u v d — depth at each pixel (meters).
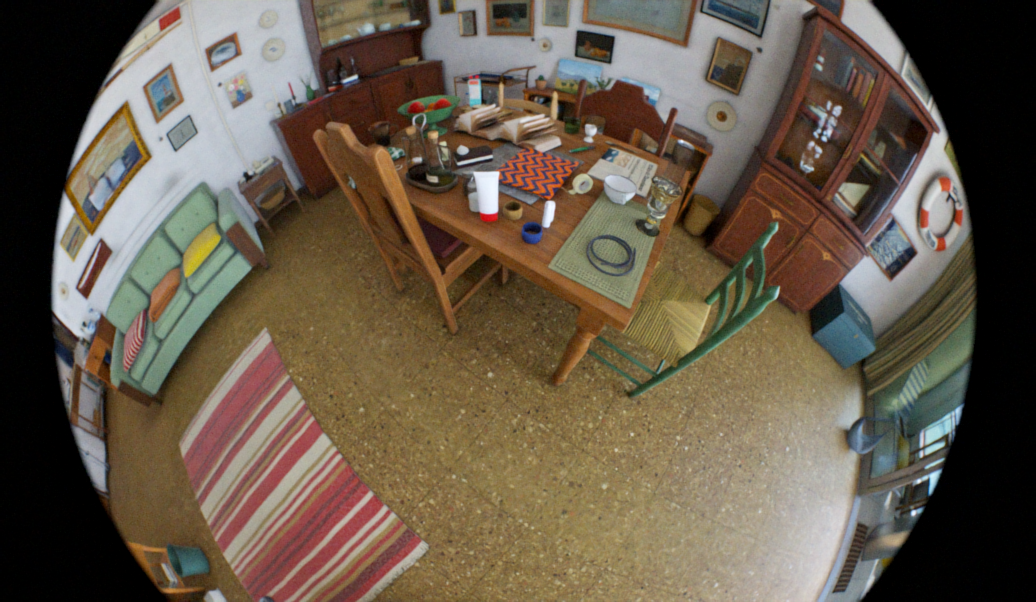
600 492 0.869
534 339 1.271
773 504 0.674
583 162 0.820
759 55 0.713
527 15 1.378
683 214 1.905
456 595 0.596
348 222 1.773
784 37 0.492
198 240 0.967
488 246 0.592
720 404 1.048
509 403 1.095
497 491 0.880
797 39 0.431
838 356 1.062
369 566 0.622
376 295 1.398
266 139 1.463
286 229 1.771
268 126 1.408
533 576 0.663
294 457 0.852
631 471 0.912
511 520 0.811
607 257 0.569
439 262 0.947
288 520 0.659
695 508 0.773
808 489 0.643
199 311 1.040
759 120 1.021
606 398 1.104
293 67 1.245
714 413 1.025
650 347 0.786
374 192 0.686
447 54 2.042
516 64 1.814
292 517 0.674
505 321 1.324
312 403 1.025
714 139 1.347
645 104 0.855
